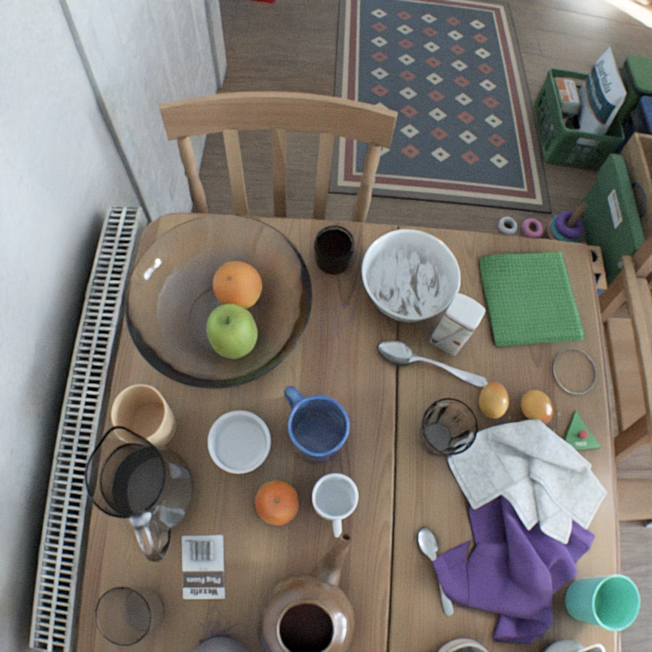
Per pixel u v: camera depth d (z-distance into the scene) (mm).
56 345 909
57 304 903
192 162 1042
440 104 2052
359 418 849
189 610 742
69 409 881
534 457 807
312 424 838
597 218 1755
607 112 1732
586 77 1904
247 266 860
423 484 813
